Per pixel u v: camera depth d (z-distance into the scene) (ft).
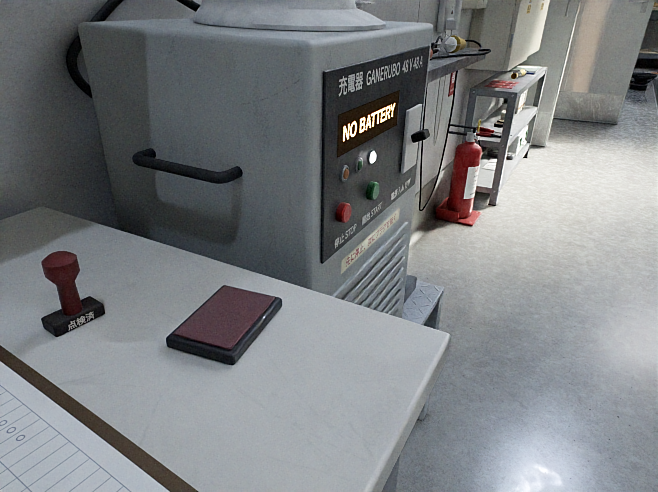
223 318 1.420
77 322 1.436
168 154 2.138
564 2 11.682
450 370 5.283
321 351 1.365
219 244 2.209
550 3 11.825
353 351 1.367
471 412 4.763
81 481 0.984
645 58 28.187
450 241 8.039
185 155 2.091
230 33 1.800
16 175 2.235
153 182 2.256
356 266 2.466
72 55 2.286
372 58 2.063
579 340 5.794
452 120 8.700
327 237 2.052
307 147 1.785
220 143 1.971
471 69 9.021
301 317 1.505
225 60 1.803
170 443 1.084
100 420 1.122
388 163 2.486
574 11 11.651
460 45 5.595
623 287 6.866
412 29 2.391
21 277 1.688
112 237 1.967
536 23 10.170
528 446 4.427
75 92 2.387
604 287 6.856
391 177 2.574
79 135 2.455
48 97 2.280
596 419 4.730
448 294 6.616
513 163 10.706
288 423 1.137
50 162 2.358
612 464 4.290
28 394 1.189
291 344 1.389
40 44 2.198
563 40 11.972
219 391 1.223
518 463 4.267
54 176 2.391
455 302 6.448
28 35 2.148
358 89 1.981
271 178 1.917
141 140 2.184
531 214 9.087
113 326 1.452
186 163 2.107
